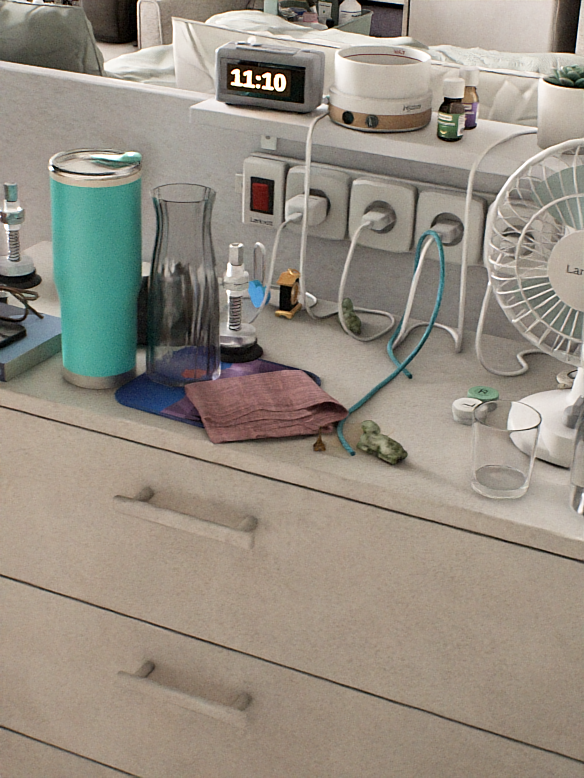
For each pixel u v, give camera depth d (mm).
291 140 1748
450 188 1669
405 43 3620
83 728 1673
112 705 1638
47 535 1583
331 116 1617
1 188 1968
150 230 1887
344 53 1634
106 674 1624
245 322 1711
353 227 1720
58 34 1945
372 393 1537
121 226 1457
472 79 1594
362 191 1697
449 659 1408
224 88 1665
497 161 1527
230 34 1851
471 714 1421
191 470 1461
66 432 1515
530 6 5198
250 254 1834
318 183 1719
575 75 1521
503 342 1686
